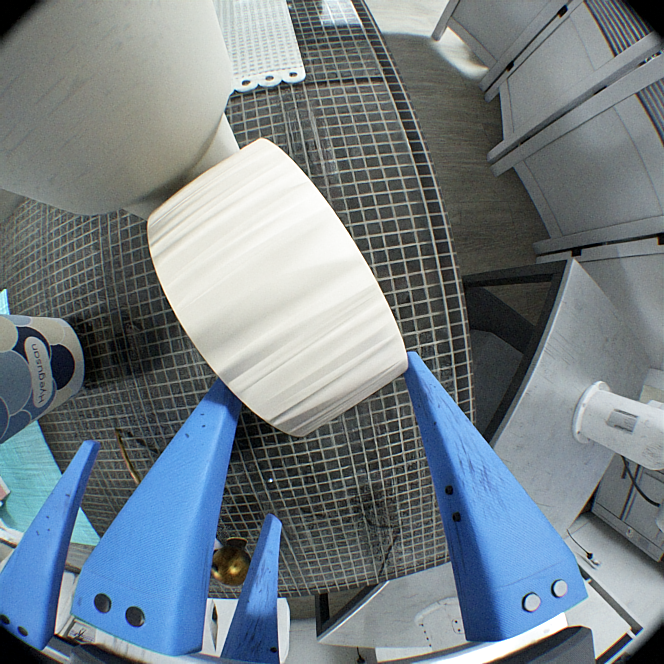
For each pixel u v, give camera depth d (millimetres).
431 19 809
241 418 198
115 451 192
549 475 390
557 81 453
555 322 359
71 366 151
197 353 191
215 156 104
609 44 221
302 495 207
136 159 58
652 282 433
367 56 173
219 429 72
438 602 403
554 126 528
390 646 422
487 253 938
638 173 370
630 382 394
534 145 645
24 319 118
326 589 218
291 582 215
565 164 588
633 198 426
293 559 214
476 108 878
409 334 200
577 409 375
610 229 555
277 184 68
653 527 580
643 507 689
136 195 73
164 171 72
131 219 177
